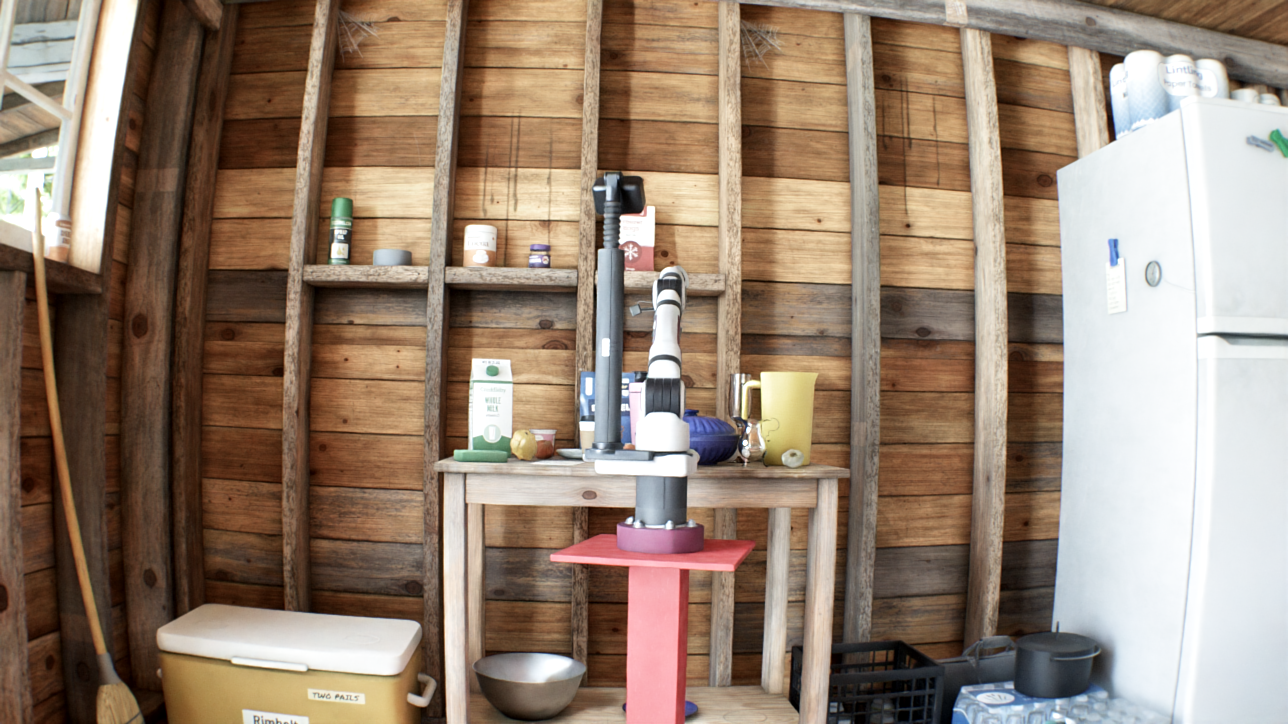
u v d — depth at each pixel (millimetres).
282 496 2492
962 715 2192
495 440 2301
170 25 2481
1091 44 2714
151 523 2392
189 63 2479
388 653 1909
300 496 2538
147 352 2422
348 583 2633
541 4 2782
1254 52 2773
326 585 2628
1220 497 1853
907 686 2455
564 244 2741
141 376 2416
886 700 2433
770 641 2471
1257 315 1872
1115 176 2309
